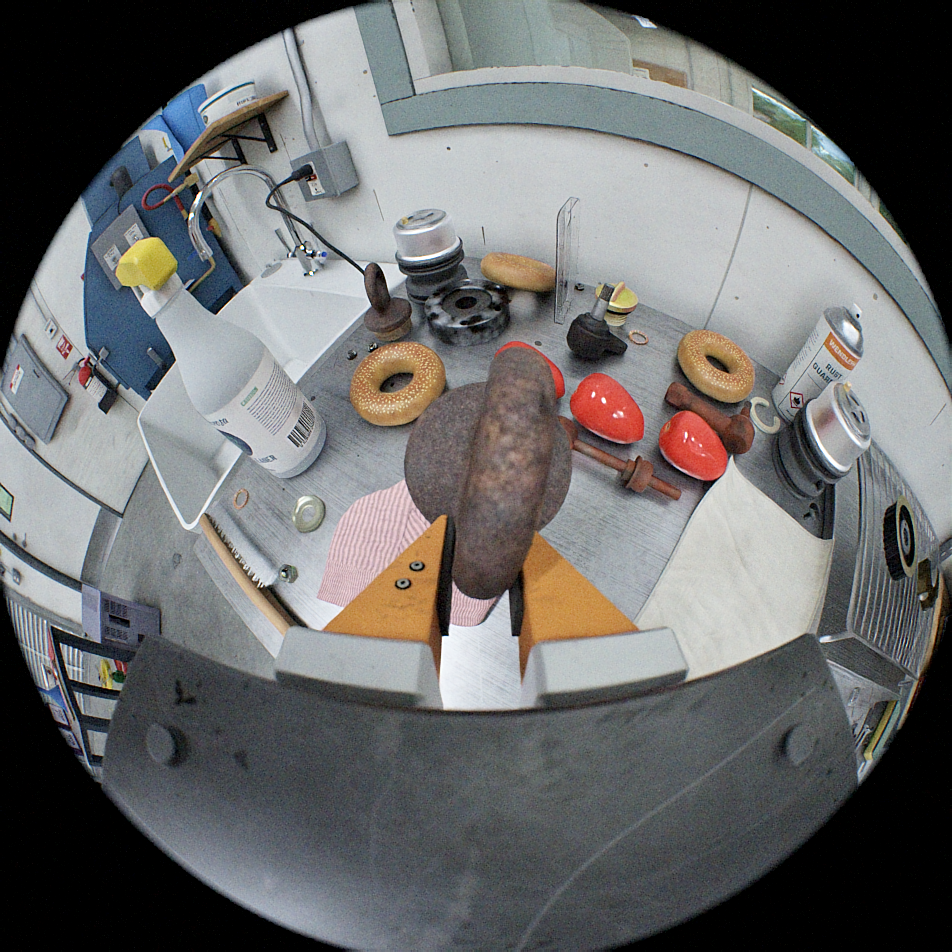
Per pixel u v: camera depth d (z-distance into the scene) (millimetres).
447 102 214
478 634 248
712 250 256
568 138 225
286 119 253
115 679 625
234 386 210
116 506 1447
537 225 367
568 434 274
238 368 207
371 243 539
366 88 199
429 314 362
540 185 306
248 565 270
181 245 566
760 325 288
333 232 544
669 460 264
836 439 173
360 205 451
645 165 212
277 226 579
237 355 204
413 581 69
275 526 307
